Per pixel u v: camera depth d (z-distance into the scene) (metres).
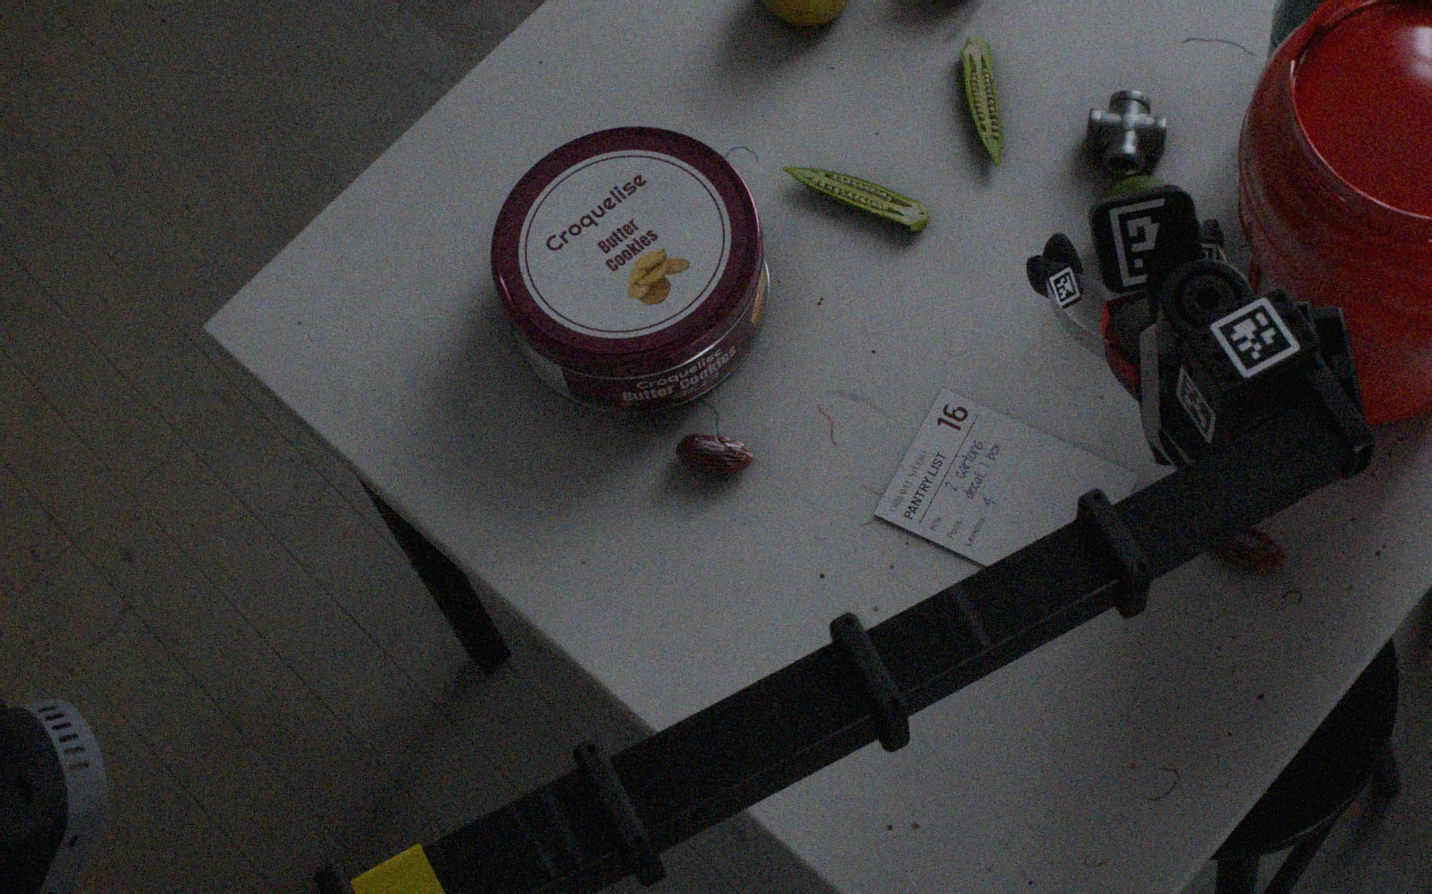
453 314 1.622
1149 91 1.631
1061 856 1.408
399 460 1.578
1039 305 1.570
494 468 1.567
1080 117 1.629
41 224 2.595
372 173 1.680
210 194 2.582
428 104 2.597
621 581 1.521
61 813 0.894
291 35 2.663
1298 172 1.300
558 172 1.569
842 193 1.610
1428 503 1.475
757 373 1.574
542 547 1.538
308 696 2.311
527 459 1.567
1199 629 1.459
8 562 2.416
